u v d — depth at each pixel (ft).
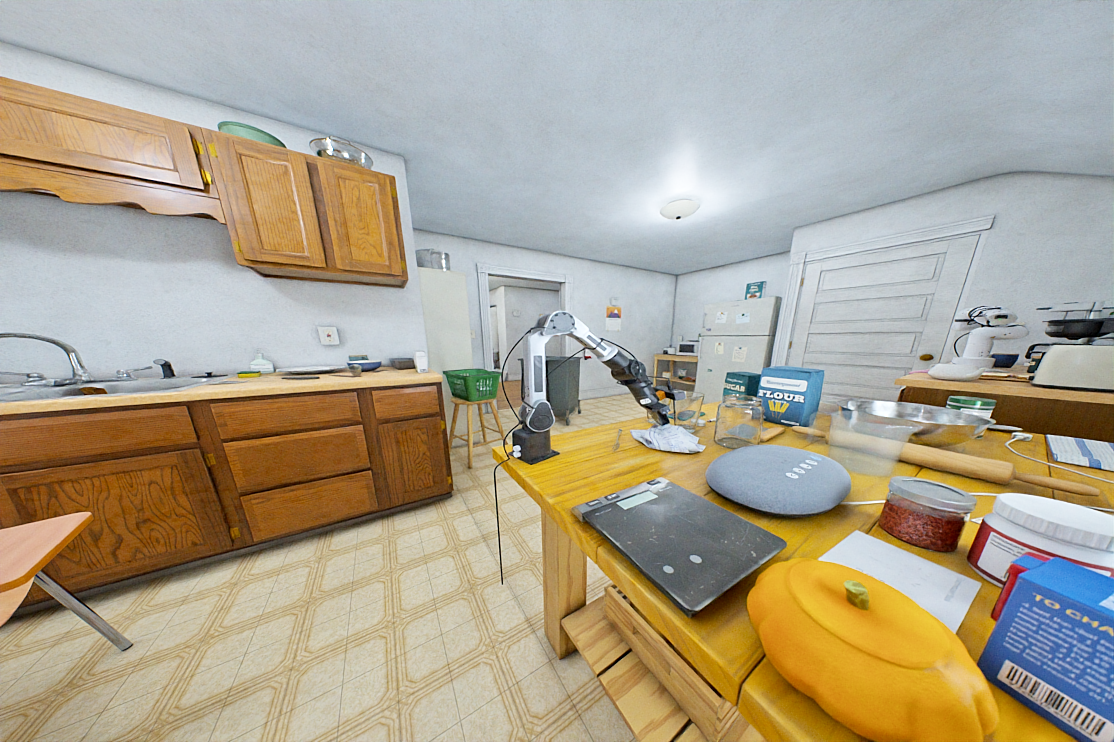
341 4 2.867
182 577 3.492
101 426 2.855
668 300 15.234
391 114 4.275
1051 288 5.580
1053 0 2.700
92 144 3.077
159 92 3.812
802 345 8.981
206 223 4.244
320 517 3.985
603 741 2.065
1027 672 0.709
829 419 3.236
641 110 4.209
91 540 2.980
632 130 4.614
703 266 13.390
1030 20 2.923
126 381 3.843
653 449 2.374
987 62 3.461
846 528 1.385
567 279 11.717
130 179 3.269
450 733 2.108
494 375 6.300
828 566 0.863
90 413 2.842
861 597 0.729
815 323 8.671
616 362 2.283
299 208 3.974
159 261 4.093
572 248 10.670
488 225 8.483
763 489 1.456
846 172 5.797
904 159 5.378
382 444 4.204
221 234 4.340
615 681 2.000
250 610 3.066
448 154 5.207
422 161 5.412
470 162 5.445
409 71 3.588
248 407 3.378
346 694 2.341
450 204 7.150
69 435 2.767
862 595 0.728
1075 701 0.652
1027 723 0.685
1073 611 0.646
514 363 19.481
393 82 3.741
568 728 2.134
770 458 1.778
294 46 3.278
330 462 3.914
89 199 3.165
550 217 7.930
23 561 1.479
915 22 3.040
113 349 4.041
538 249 10.783
